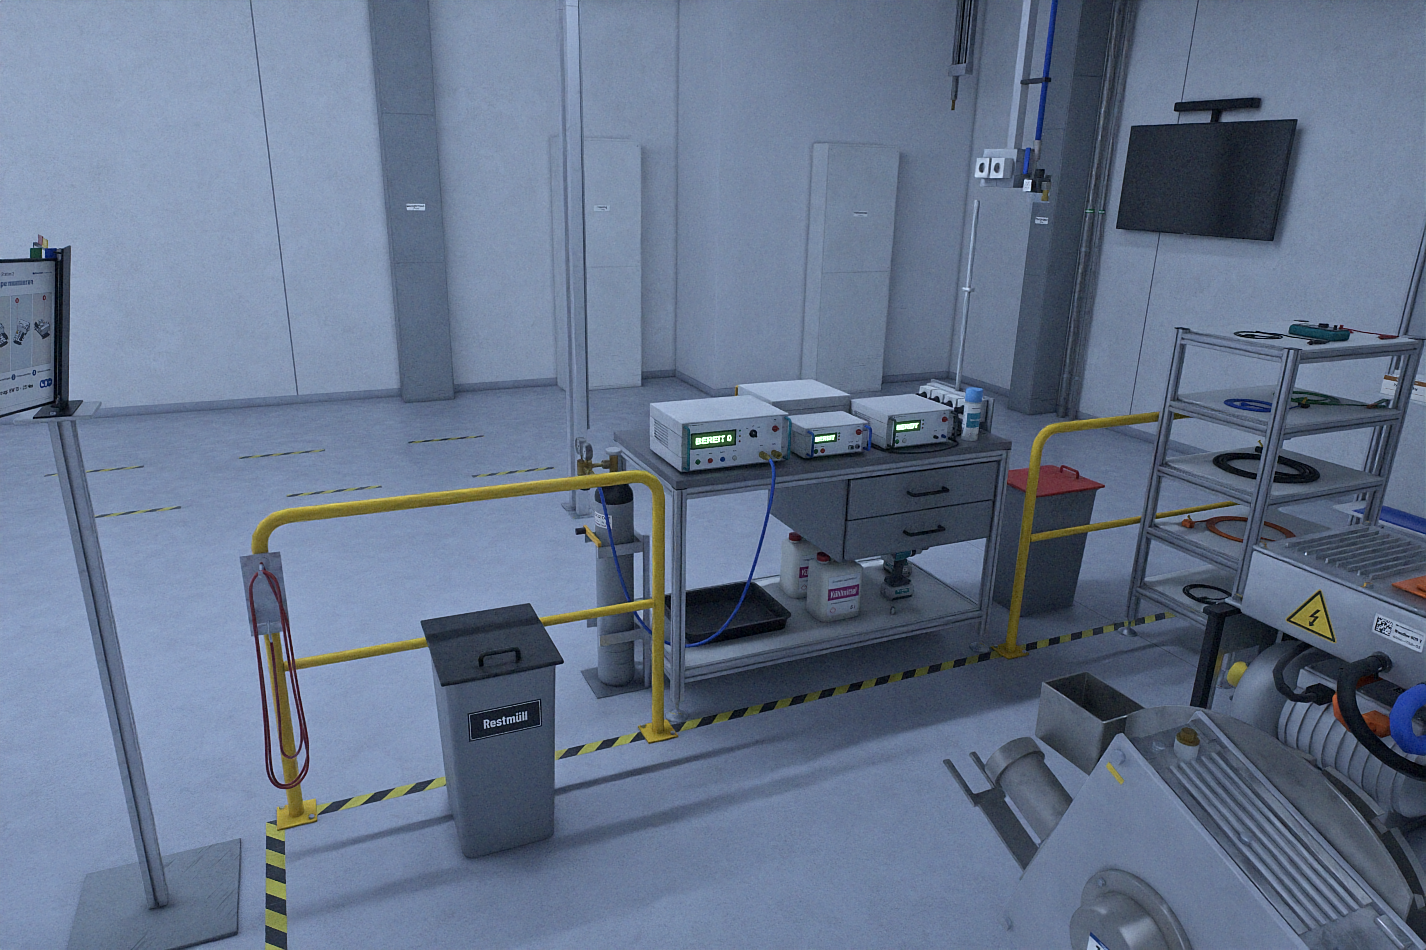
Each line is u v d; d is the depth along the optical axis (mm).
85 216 6683
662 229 8449
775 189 7813
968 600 3932
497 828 2661
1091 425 3673
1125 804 1214
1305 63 5690
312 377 7615
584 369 5041
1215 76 6235
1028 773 1468
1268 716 1568
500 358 8195
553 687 2594
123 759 2305
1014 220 8079
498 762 2591
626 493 3332
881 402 3595
